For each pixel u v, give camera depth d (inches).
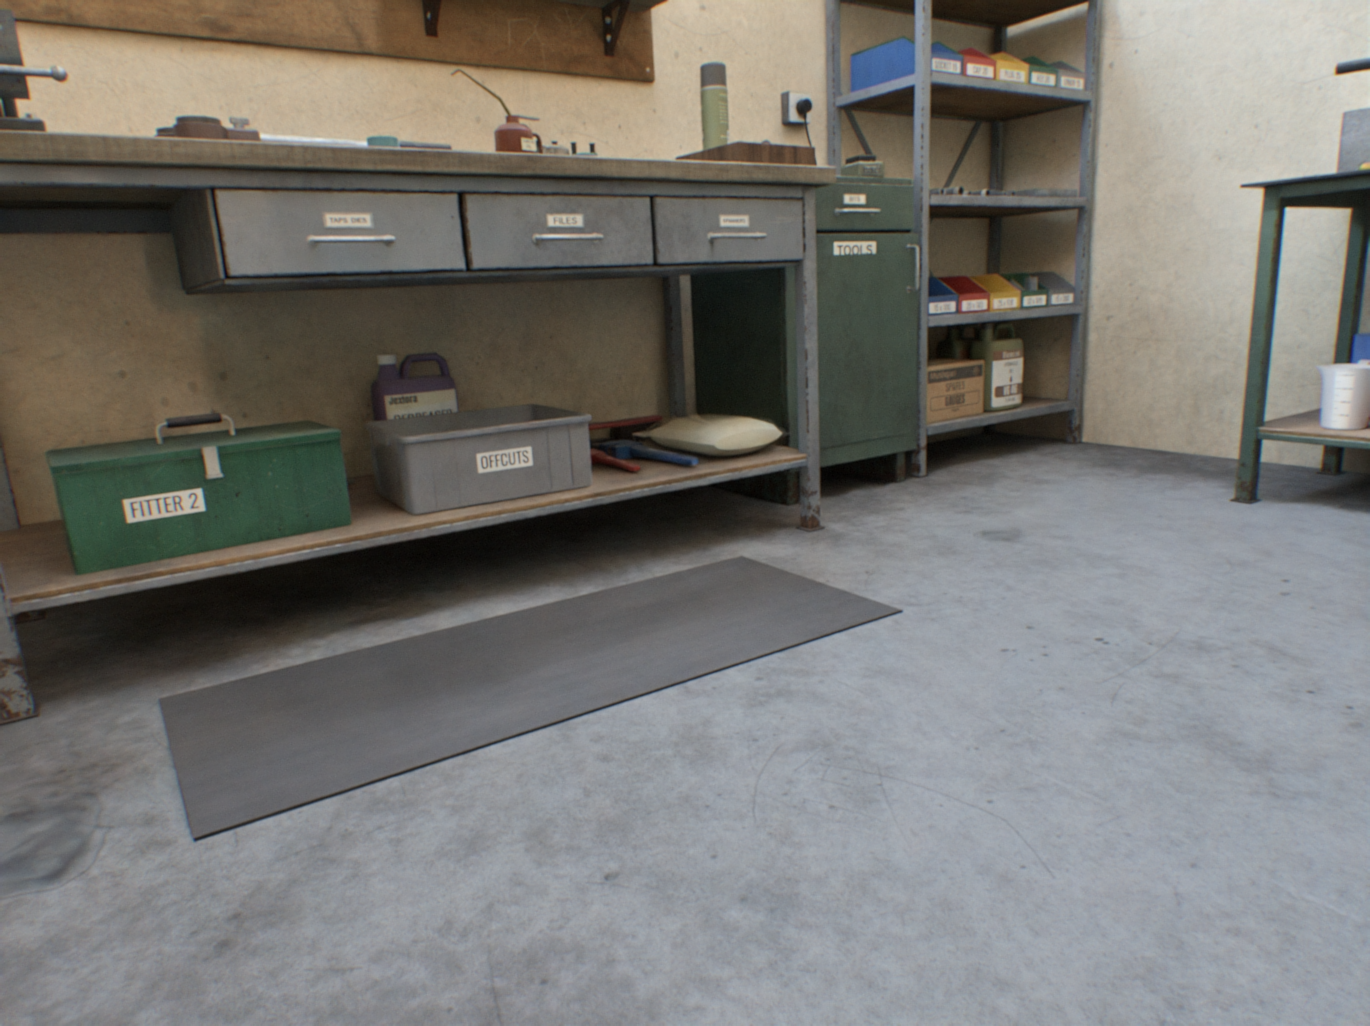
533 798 44.83
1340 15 98.93
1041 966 32.21
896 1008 30.67
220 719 55.08
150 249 79.04
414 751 49.83
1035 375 137.97
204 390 83.17
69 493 58.55
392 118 88.23
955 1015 30.25
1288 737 46.94
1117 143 121.55
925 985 31.61
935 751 47.35
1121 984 31.20
